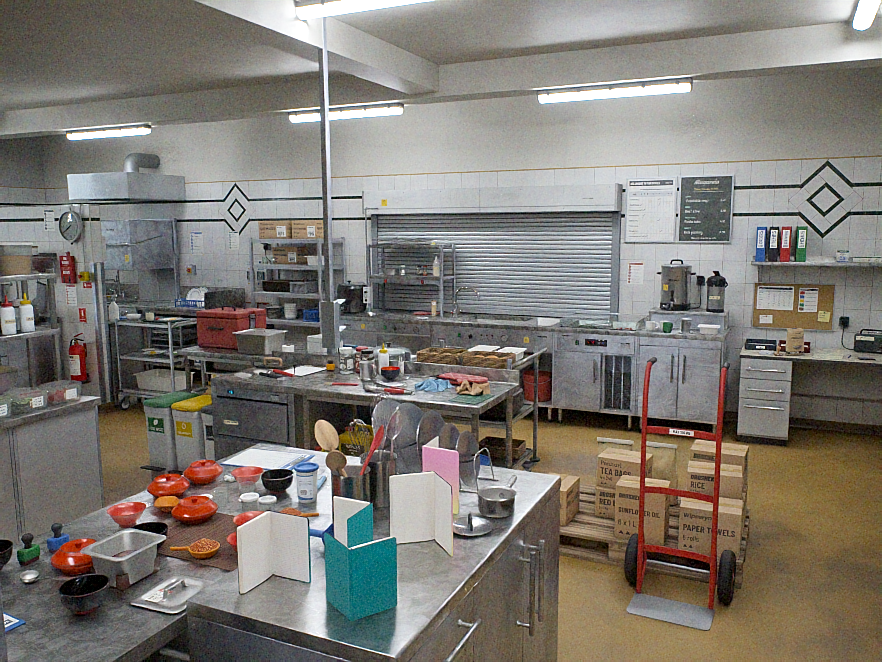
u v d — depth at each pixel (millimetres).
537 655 2598
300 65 6266
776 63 5212
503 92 6141
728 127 6571
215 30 5132
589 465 5646
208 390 8314
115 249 8898
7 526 3641
